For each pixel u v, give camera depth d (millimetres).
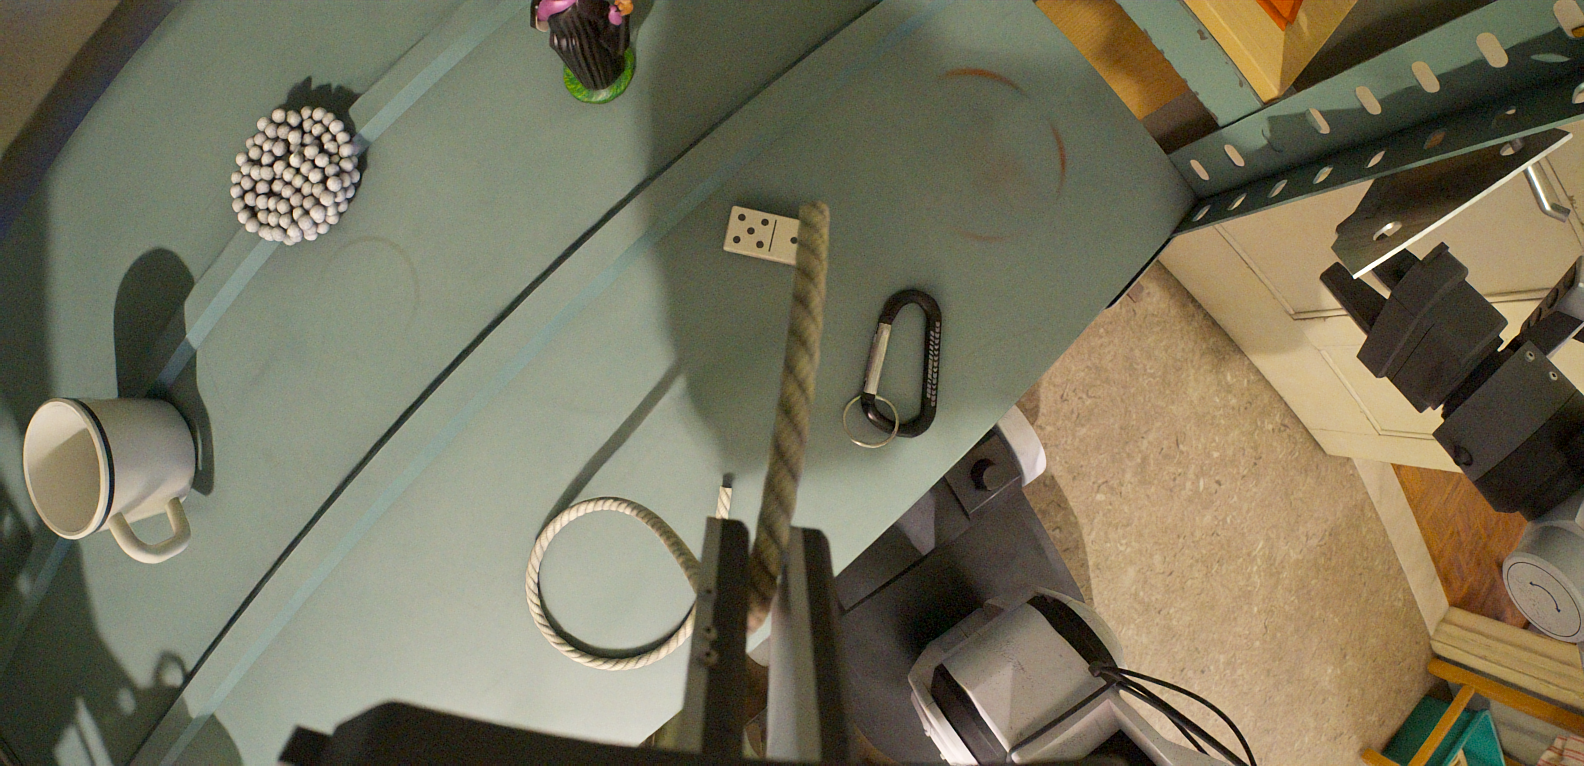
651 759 63
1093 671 482
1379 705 1312
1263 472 1239
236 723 314
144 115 298
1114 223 353
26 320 292
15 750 292
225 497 312
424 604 325
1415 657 1321
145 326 304
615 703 336
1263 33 257
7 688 292
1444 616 1325
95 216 297
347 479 320
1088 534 1201
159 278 304
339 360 318
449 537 326
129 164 298
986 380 348
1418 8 533
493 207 324
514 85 323
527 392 328
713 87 332
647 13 328
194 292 298
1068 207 351
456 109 320
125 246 300
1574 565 191
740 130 324
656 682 337
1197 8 261
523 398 328
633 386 333
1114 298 362
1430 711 1273
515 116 323
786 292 338
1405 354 305
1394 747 1296
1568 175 392
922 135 342
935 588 1000
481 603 328
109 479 236
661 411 334
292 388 315
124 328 302
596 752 62
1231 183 326
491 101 322
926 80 342
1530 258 501
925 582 999
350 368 319
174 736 300
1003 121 346
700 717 80
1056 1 994
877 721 999
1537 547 214
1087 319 353
